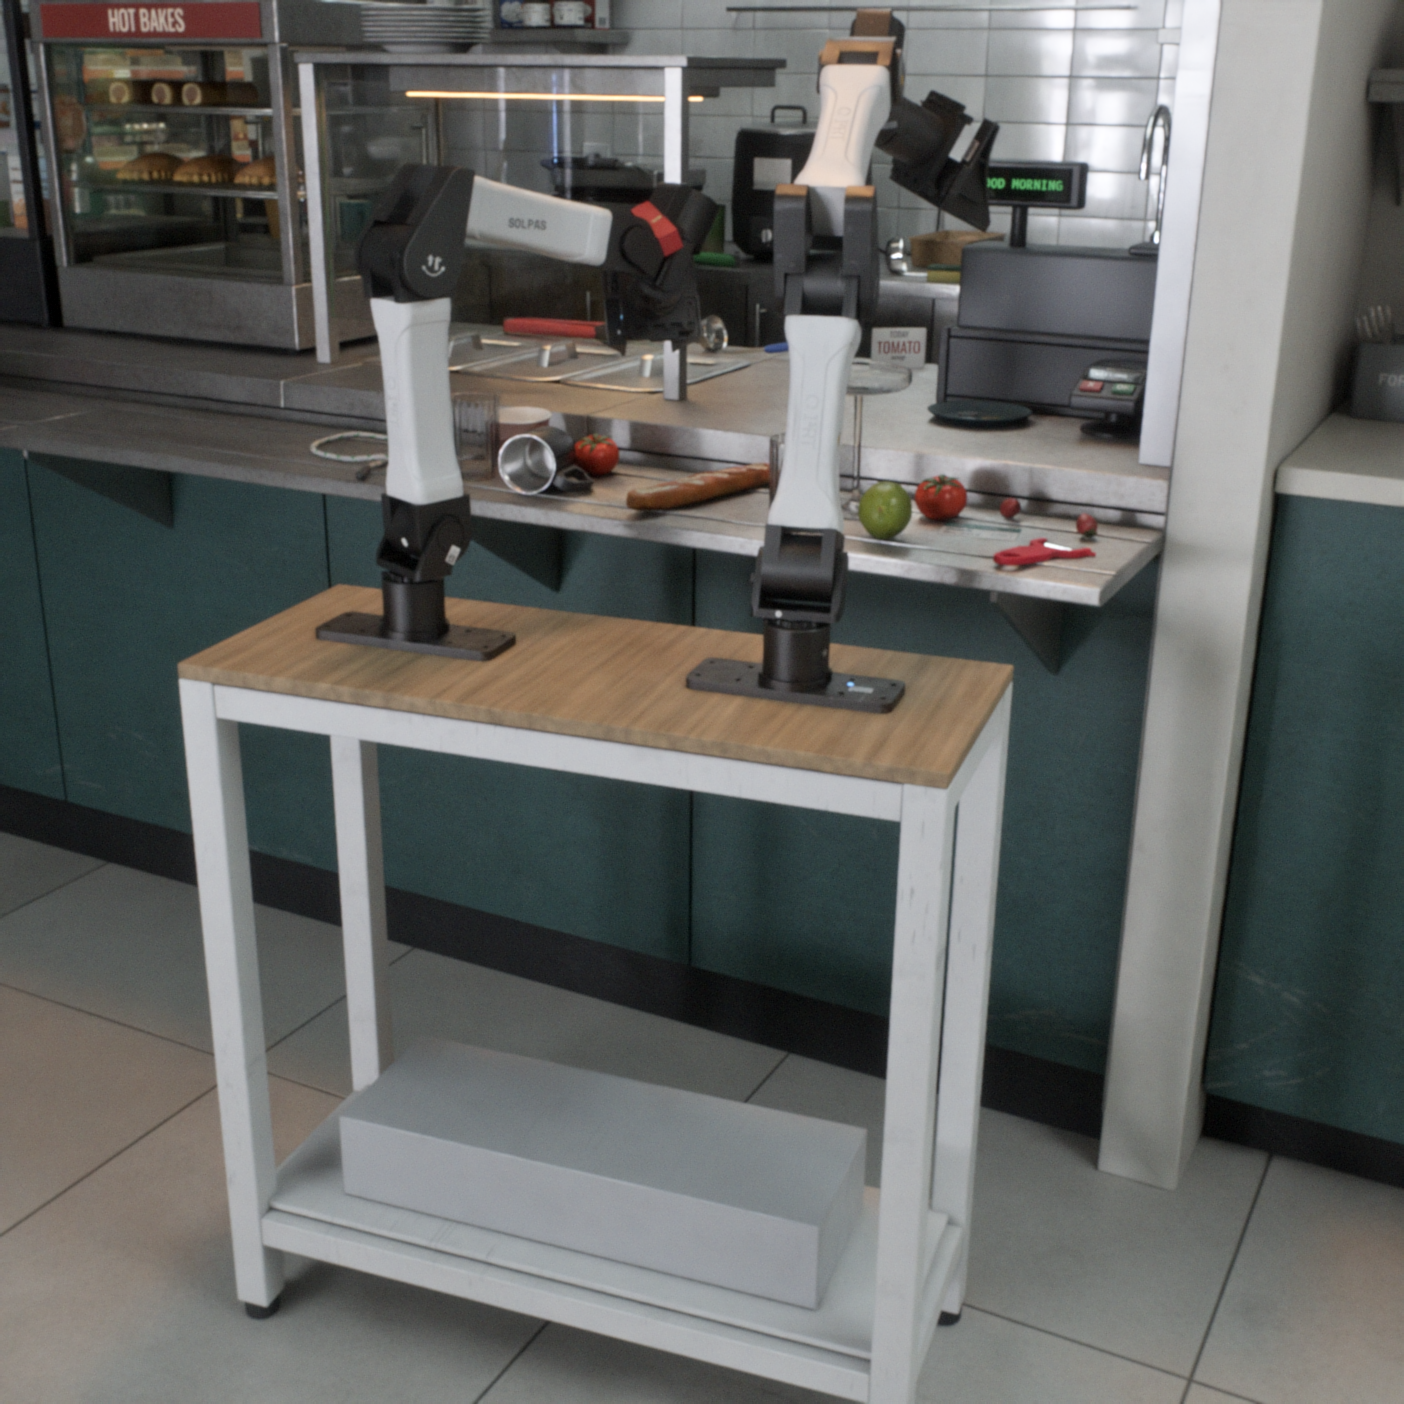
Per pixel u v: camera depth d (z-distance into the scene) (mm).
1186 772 2017
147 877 3009
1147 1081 2160
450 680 1653
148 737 2868
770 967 2419
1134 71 3926
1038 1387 1863
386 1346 1912
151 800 2910
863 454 2109
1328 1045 2120
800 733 1531
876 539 1888
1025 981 2237
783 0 4253
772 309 3884
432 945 2758
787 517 1594
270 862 2873
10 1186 2176
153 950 2760
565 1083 1953
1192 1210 2157
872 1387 1680
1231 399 1869
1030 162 2263
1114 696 2066
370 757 1999
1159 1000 2120
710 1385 1860
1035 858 2178
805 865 2341
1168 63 3887
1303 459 1961
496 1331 1936
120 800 2946
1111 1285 2022
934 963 1510
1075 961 2195
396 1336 1927
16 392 2689
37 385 2740
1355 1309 1987
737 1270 1766
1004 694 1689
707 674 1648
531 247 1712
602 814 2476
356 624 1783
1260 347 1839
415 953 2761
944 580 1809
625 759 1554
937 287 3652
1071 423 2255
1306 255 1883
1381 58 2137
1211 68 1778
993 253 2300
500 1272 1818
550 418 2302
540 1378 1867
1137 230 4026
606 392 2433
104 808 2972
